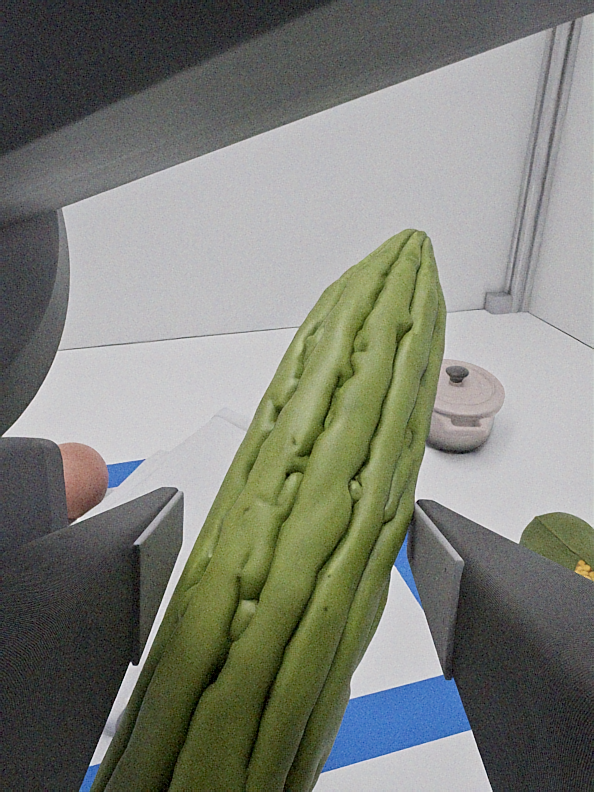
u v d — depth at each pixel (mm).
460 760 344
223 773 96
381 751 348
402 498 122
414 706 373
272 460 116
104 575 81
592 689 56
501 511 538
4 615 63
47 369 74
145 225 777
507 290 965
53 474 232
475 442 603
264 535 110
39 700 59
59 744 65
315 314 142
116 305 810
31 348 66
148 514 107
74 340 813
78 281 782
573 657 61
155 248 792
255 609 105
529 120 864
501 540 101
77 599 72
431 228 893
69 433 636
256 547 109
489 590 82
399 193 856
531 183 881
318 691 104
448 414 583
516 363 804
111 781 101
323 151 801
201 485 464
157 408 684
